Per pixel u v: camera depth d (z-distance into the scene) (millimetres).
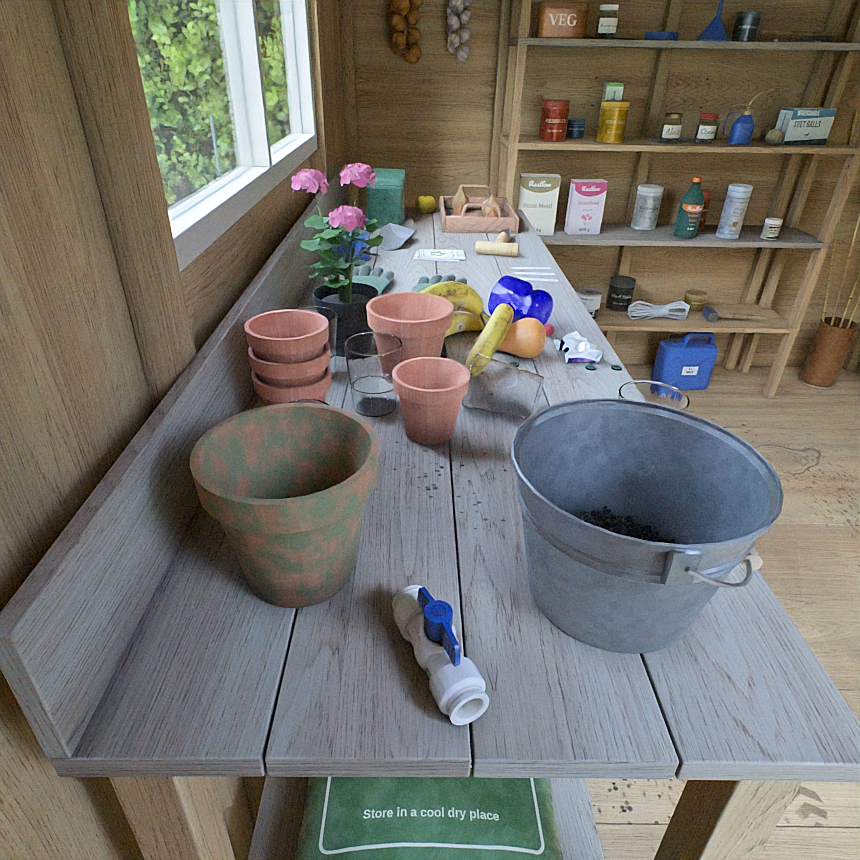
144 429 575
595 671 510
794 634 549
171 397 629
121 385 634
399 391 762
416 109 2484
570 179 2626
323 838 861
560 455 608
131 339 654
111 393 613
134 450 545
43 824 515
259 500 463
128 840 670
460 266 1491
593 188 2394
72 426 545
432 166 2595
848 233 2755
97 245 584
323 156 1696
